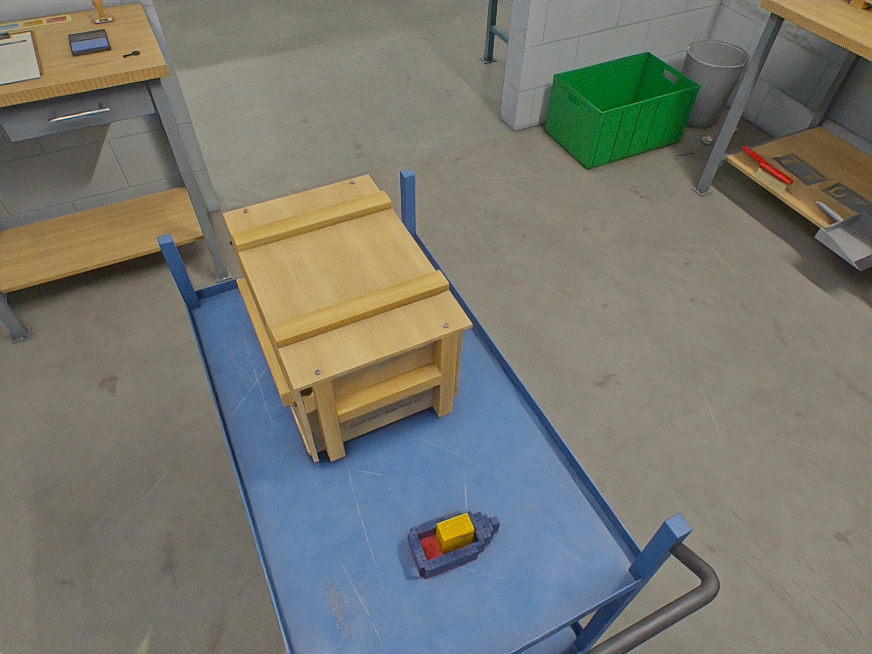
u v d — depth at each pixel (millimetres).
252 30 4046
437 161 3088
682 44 3389
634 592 1076
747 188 2967
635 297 2474
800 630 1659
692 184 2984
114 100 1855
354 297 1069
